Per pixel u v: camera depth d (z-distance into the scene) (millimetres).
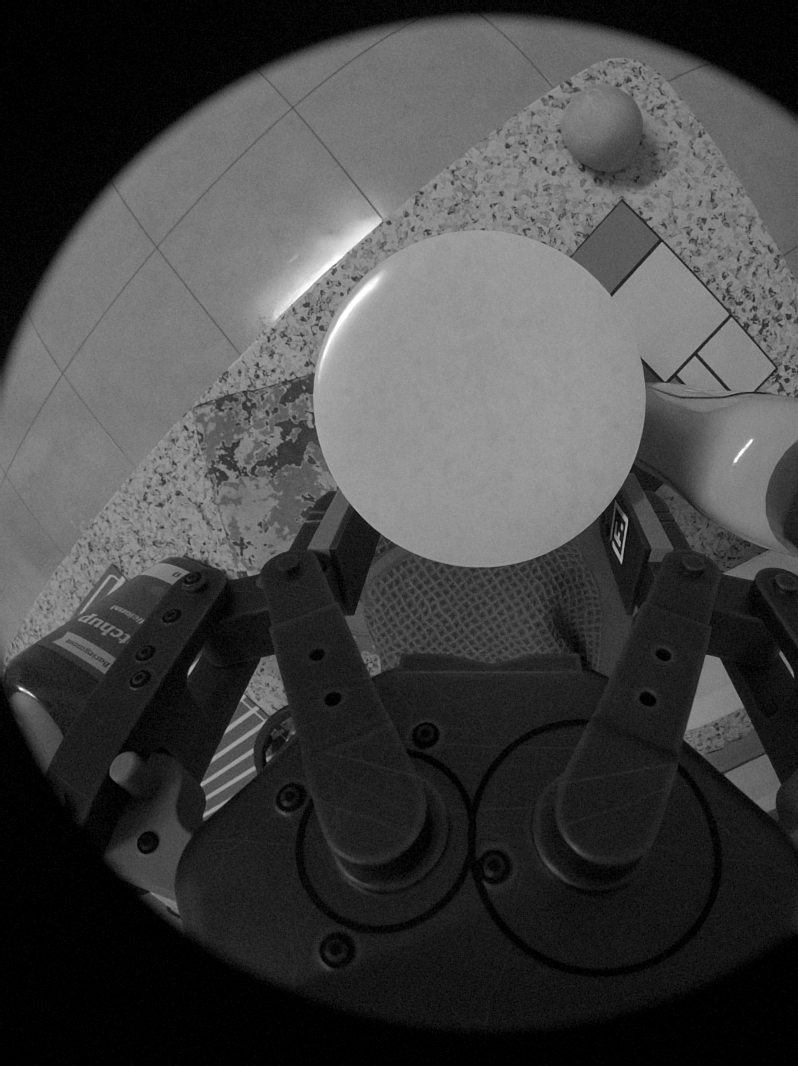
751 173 825
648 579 100
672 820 53
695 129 220
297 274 933
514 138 228
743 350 259
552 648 295
